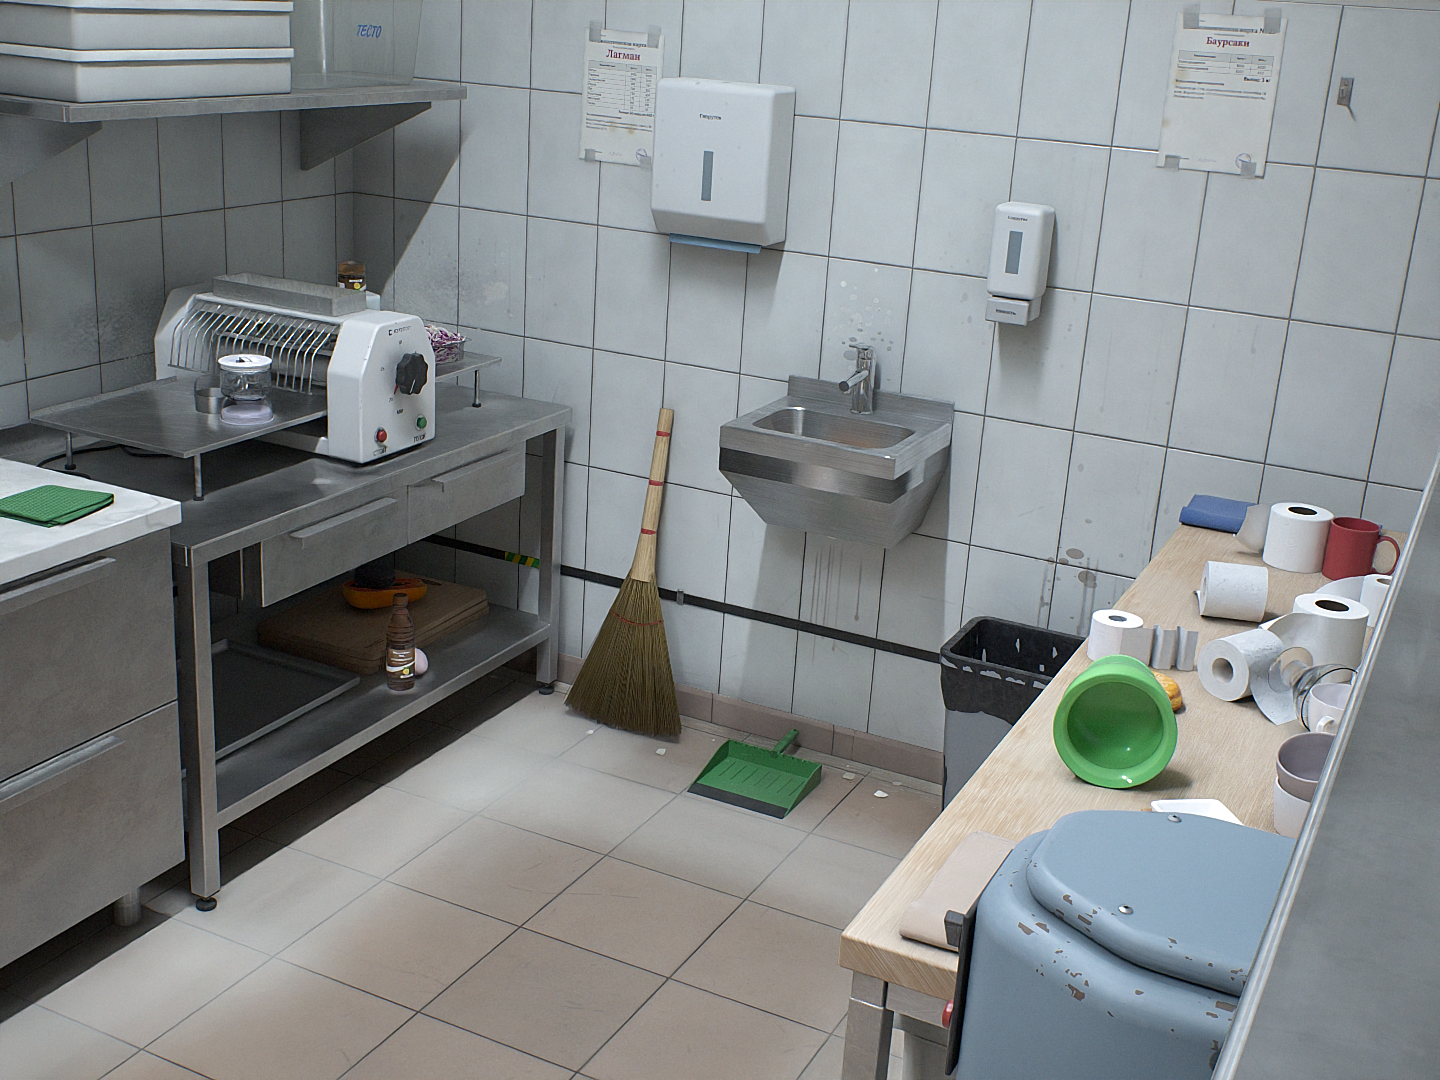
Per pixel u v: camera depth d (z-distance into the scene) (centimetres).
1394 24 309.6
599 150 391.5
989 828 195.3
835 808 379.0
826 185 368.4
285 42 335.7
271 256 404.5
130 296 366.3
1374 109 314.8
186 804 321.9
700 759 398.6
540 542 416.3
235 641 391.1
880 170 361.9
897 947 169.8
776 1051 291.6
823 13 358.6
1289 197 325.6
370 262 430.4
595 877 343.9
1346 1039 14.9
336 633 393.5
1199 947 106.9
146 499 291.8
